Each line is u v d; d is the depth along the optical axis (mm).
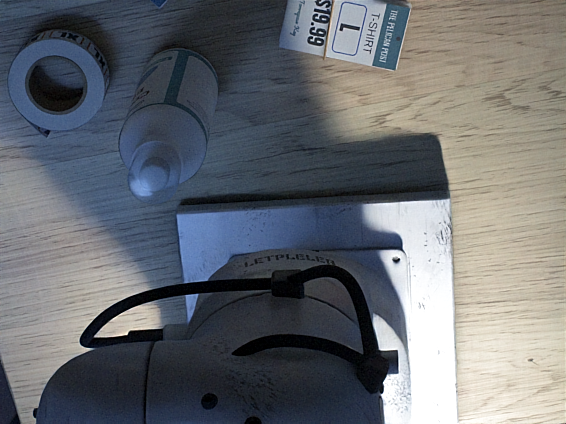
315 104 1078
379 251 1099
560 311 1136
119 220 1117
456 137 1085
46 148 1096
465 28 1054
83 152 1097
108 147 1095
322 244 1103
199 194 1107
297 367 524
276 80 1072
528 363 1154
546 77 1066
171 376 528
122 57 1068
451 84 1070
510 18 1050
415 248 1103
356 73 1068
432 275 1111
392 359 595
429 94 1073
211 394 517
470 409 1171
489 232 1113
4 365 1166
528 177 1096
